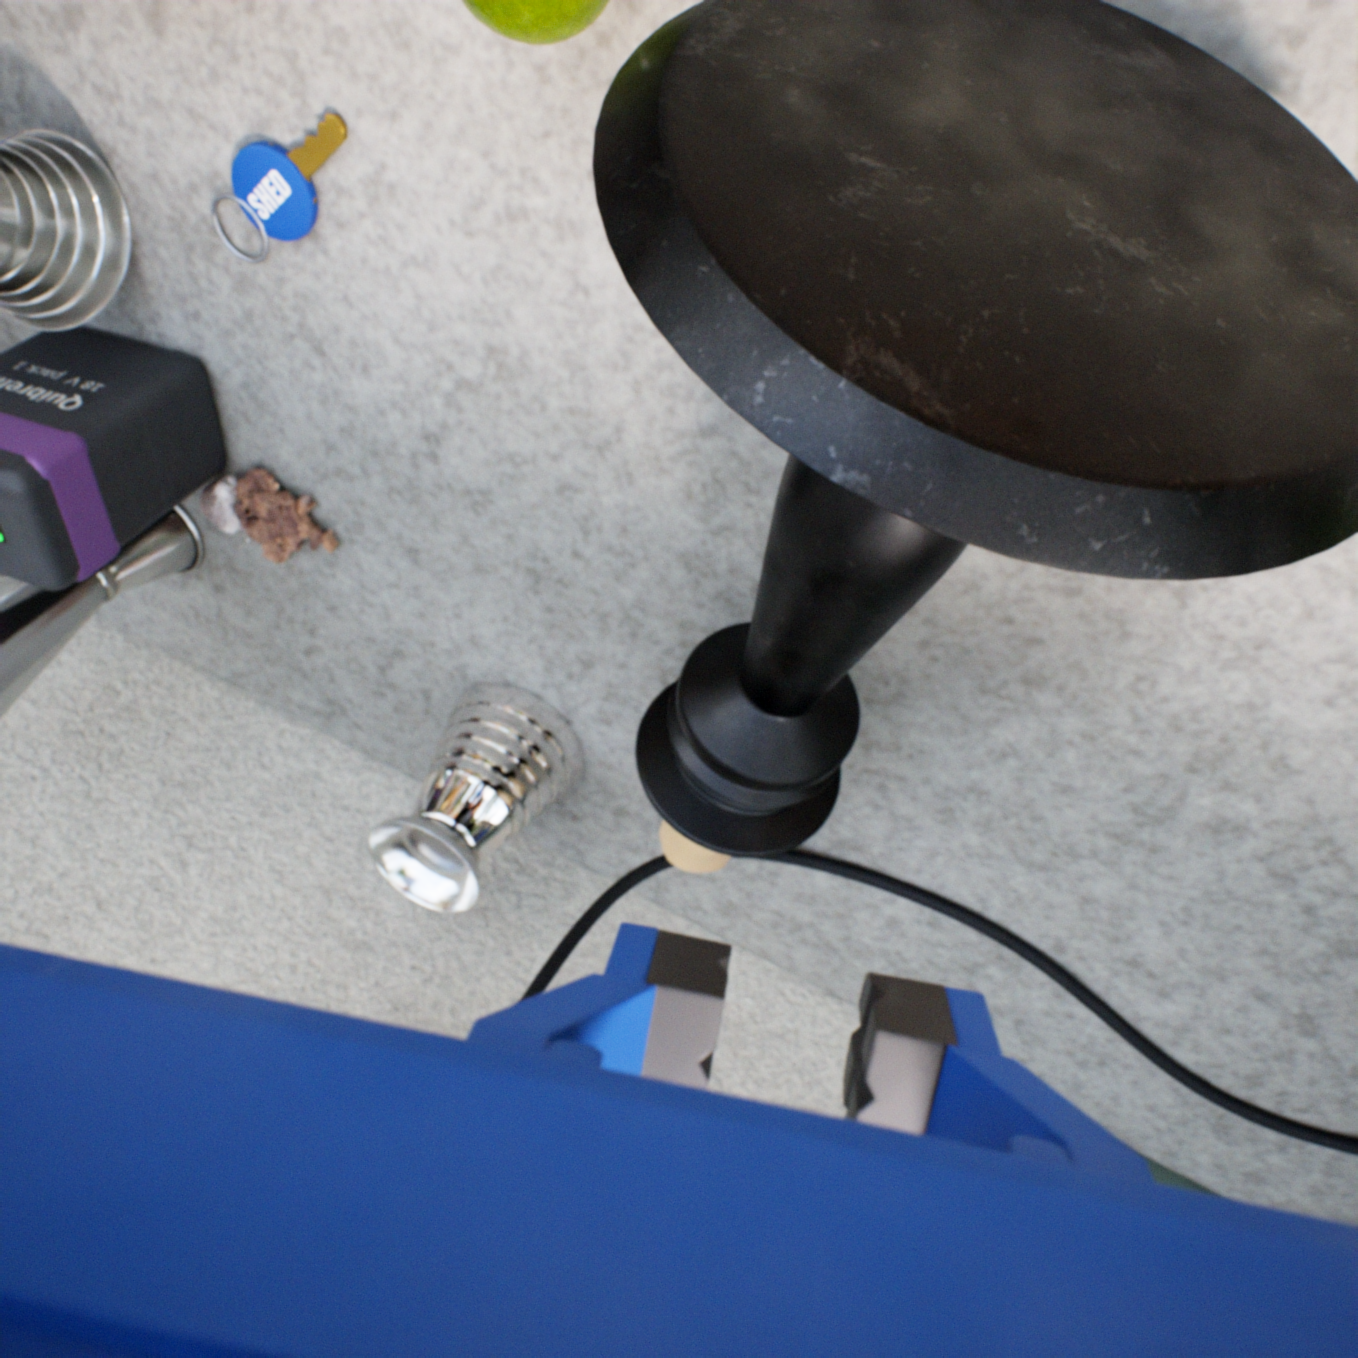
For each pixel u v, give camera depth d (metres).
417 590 0.478
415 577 0.474
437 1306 0.077
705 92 0.210
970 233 0.203
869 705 0.421
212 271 0.418
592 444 0.398
